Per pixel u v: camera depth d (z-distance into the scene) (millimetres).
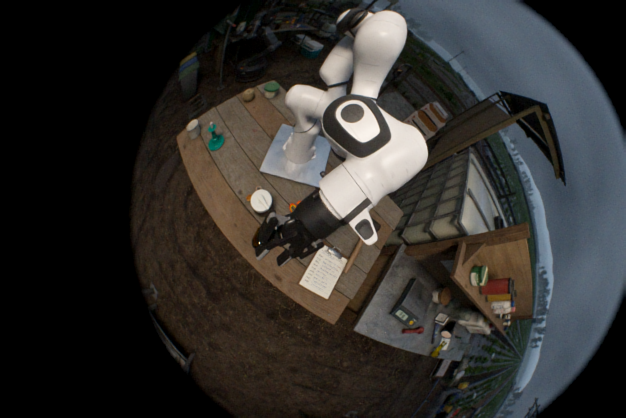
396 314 741
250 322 820
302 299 574
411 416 1148
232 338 625
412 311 770
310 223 218
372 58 213
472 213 822
